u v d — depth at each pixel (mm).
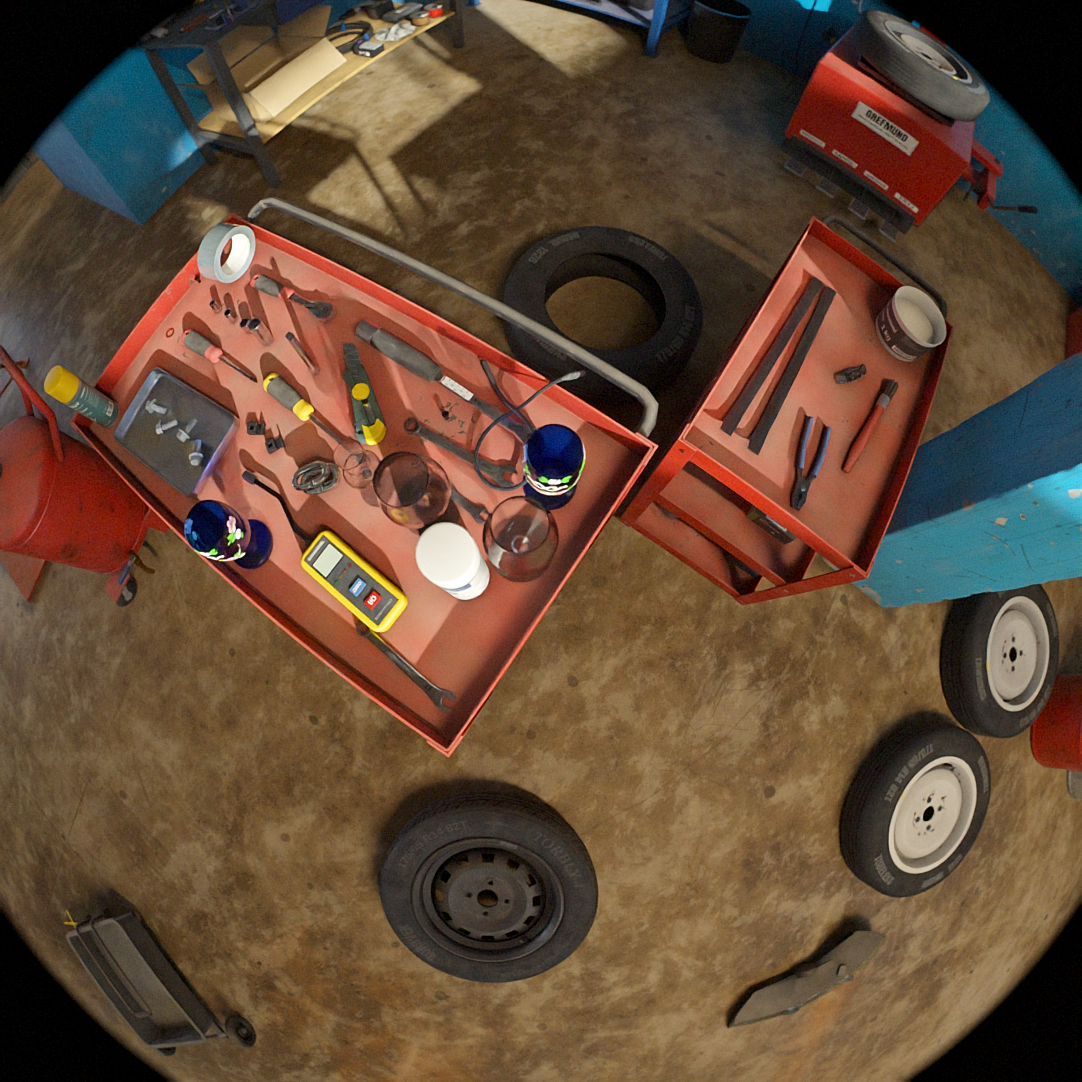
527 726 1542
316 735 1521
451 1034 1362
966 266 1868
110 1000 1111
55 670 1511
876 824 1338
